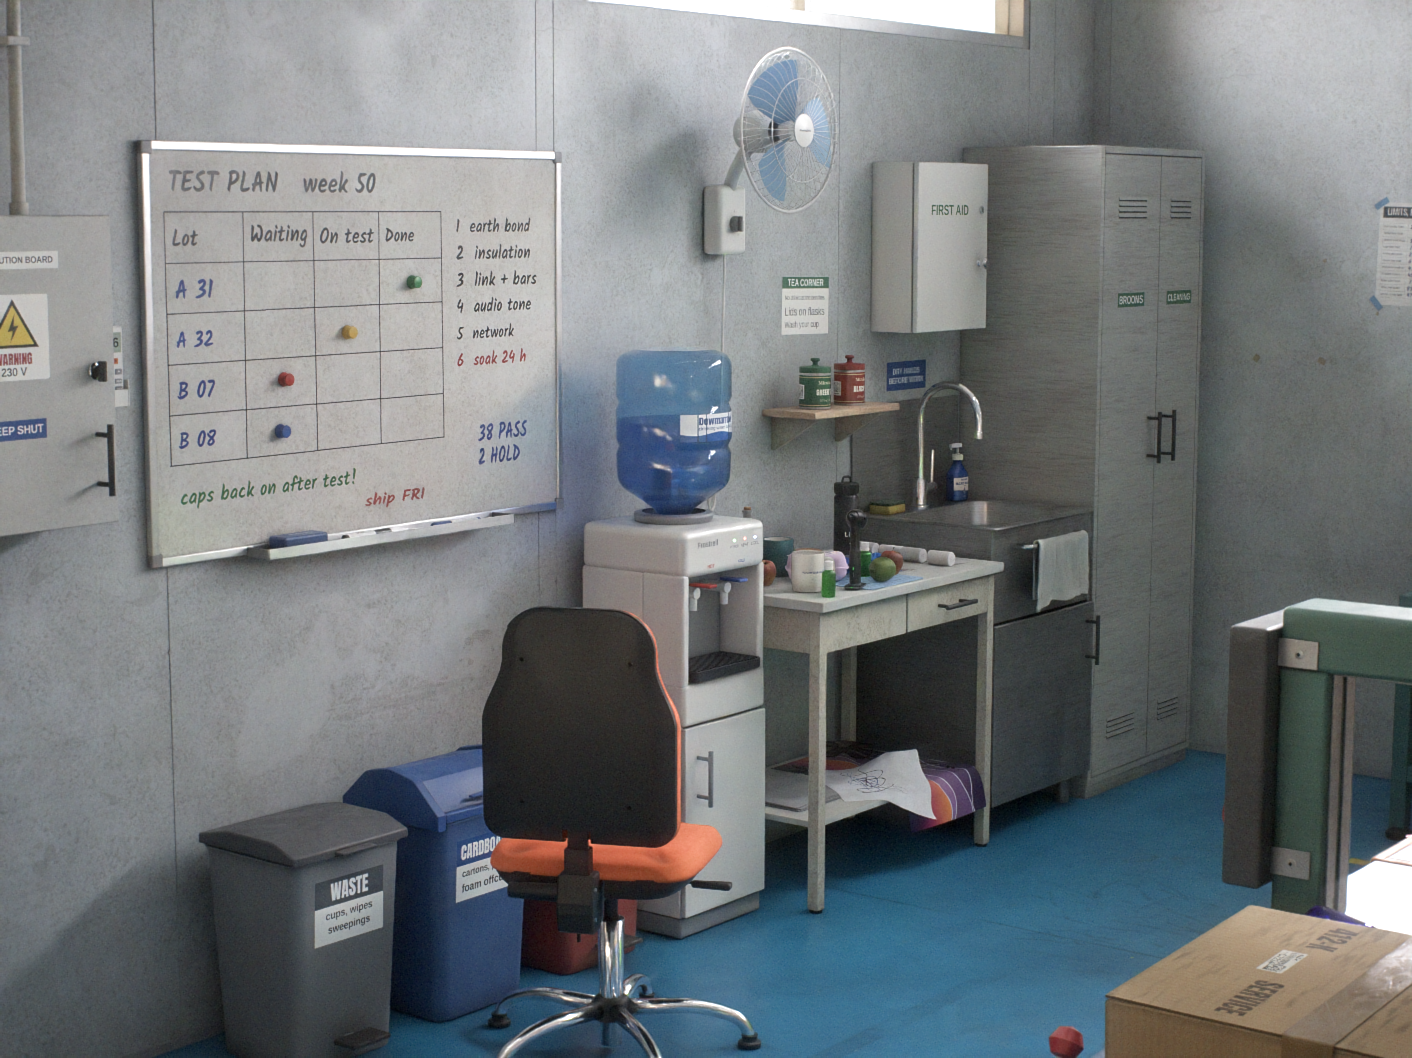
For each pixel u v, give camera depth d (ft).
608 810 14.396
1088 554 21.694
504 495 17.465
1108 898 18.895
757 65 18.314
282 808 16.019
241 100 15.226
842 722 21.198
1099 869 19.732
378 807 15.964
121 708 14.858
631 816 14.370
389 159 16.254
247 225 15.296
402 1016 16.086
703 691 17.702
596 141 18.027
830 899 18.868
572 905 14.487
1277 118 22.897
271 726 15.880
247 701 15.692
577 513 18.209
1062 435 21.834
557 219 17.655
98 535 14.607
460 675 17.314
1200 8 23.272
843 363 20.404
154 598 14.998
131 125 14.547
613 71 18.117
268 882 14.821
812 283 20.414
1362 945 7.458
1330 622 8.674
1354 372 22.682
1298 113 22.759
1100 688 22.091
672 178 18.793
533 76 17.407
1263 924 7.685
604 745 14.336
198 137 14.972
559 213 17.667
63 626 14.452
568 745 14.386
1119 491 22.070
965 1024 15.955
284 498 15.746
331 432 16.035
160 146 14.661
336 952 15.034
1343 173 22.543
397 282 16.413
